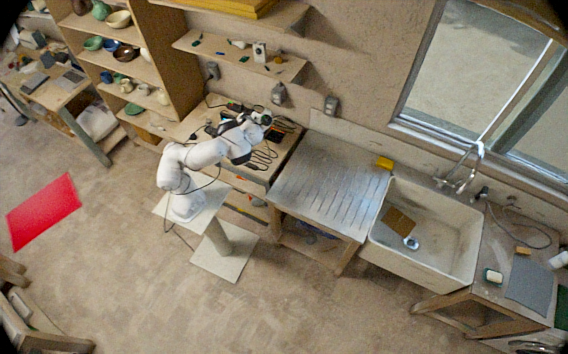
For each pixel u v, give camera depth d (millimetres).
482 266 1399
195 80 1951
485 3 853
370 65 1340
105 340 1987
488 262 1409
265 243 2412
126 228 2486
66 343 1648
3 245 2366
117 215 2555
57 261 2308
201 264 2305
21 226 2463
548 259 1401
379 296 2176
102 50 1992
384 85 1391
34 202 2615
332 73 1486
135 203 2622
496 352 1913
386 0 1065
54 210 2562
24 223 2481
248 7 1108
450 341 1980
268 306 2145
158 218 2540
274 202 1615
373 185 1666
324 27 1295
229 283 2237
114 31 1581
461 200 1608
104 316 2082
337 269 2072
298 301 2163
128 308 2122
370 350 1972
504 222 1528
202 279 2253
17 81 2312
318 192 1640
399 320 2077
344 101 1599
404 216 1852
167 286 2221
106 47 1953
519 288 1325
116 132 2907
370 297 2173
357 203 1604
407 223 1826
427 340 1993
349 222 1542
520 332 1547
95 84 2235
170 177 1222
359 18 1181
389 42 1202
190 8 1229
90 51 1996
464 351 1936
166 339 2010
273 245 2403
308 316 2105
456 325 1882
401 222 1830
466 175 1556
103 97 2360
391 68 1298
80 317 2067
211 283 2237
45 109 3072
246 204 2478
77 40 1925
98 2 1580
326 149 1811
